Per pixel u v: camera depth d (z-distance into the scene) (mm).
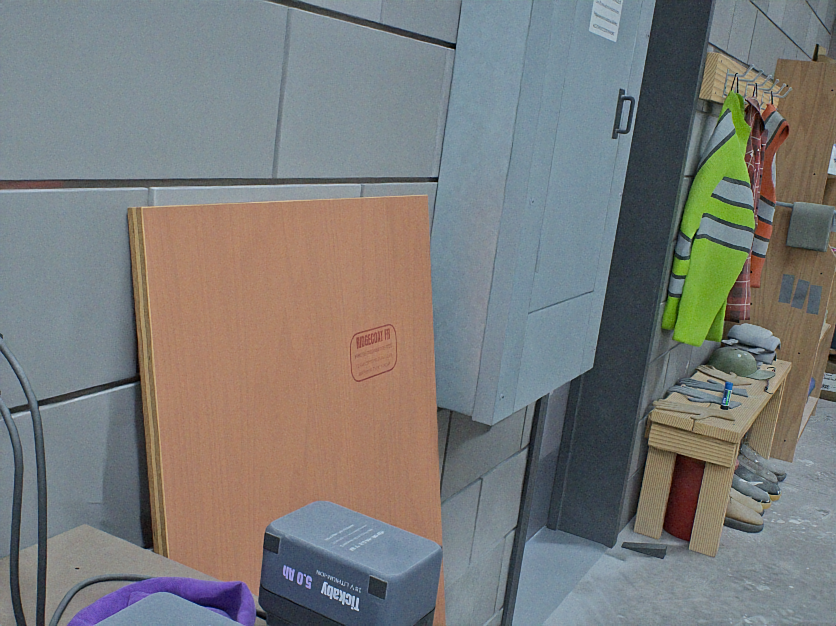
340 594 668
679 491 3302
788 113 4117
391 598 651
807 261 4156
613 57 1663
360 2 1216
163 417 954
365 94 1270
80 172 873
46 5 804
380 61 1286
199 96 991
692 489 3269
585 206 1699
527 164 1429
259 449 1092
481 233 1482
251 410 1078
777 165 4164
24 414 876
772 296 4241
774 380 3813
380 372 1331
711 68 2934
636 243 2999
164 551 965
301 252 1159
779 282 4220
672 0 2858
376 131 1315
